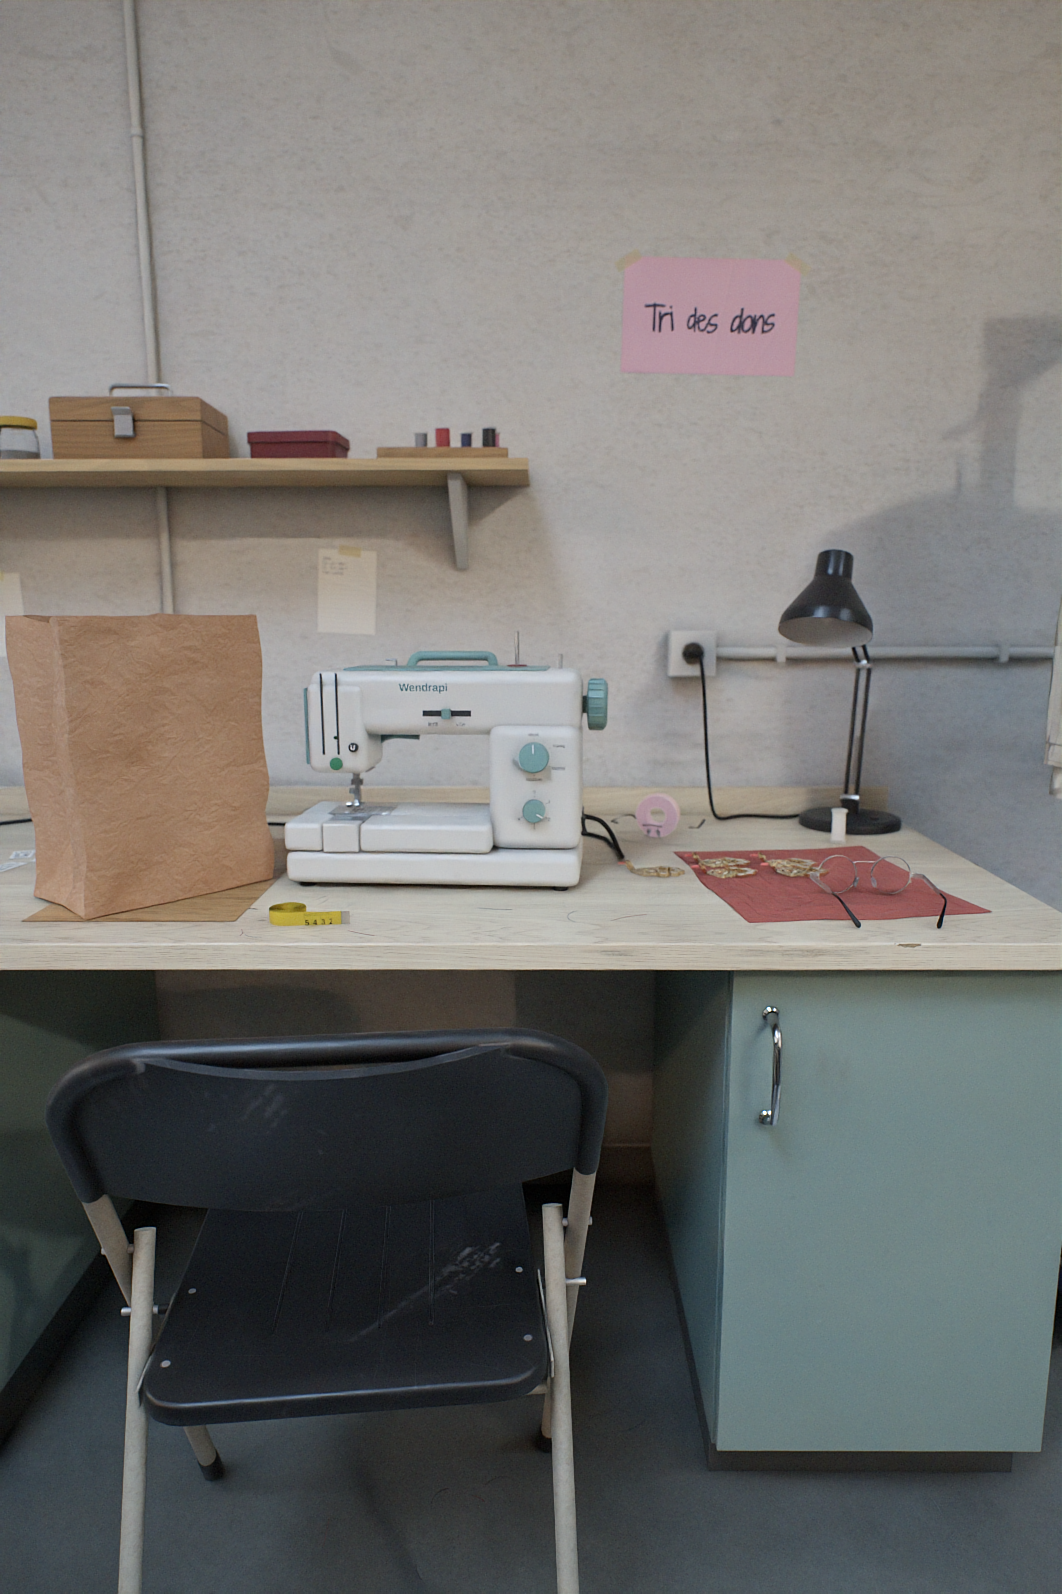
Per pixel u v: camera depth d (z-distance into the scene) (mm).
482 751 1840
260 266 1694
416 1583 1163
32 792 1237
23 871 1410
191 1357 915
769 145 1655
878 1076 1151
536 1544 1212
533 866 1288
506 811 1301
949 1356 1216
